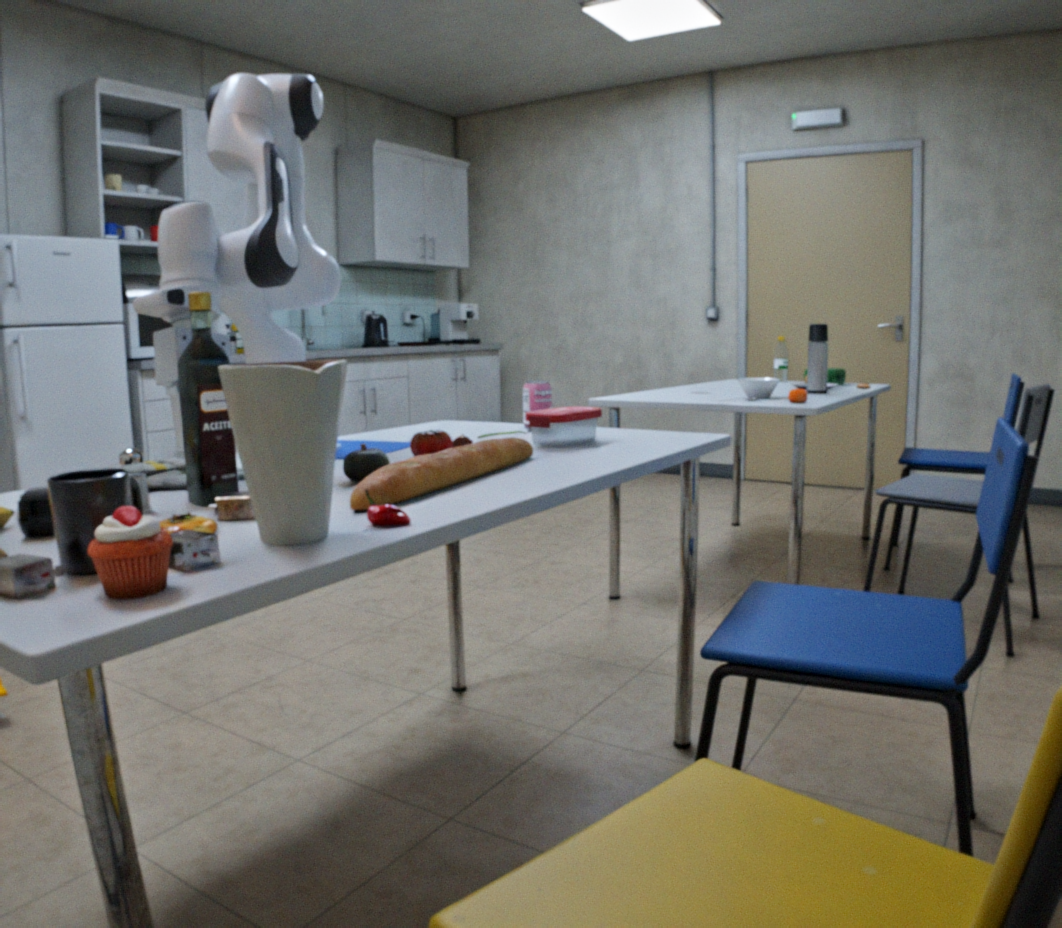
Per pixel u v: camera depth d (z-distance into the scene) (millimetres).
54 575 724
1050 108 4083
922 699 1150
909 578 3173
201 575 765
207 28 4051
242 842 1529
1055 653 2343
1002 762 1741
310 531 882
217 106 1281
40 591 709
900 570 3287
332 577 818
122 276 3742
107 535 676
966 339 4566
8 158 3438
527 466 1392
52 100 3572
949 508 2429
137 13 3758
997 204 4334
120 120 3859
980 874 694
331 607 2980
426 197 5501
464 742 1955
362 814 1640
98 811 665
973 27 4074
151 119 3979
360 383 4810
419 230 5478
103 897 688
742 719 1709
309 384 826
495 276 6230
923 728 1931
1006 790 1625
